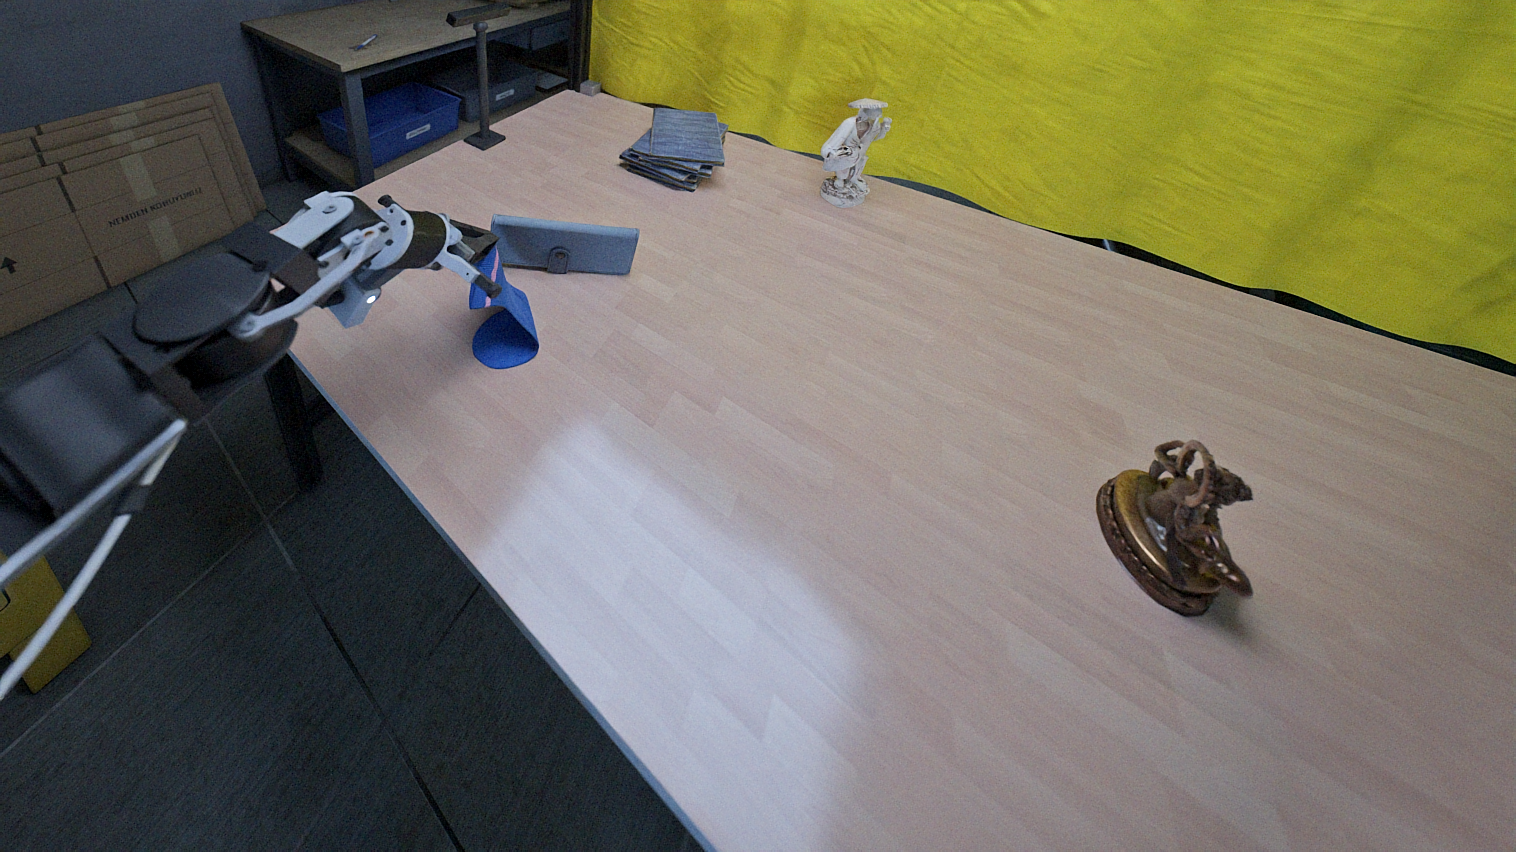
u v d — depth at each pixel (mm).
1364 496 428
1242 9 604
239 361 284
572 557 372
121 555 758
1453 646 342
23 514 210
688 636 334
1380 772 290
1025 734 299
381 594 726
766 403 490
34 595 631
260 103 1608
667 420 471
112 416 233
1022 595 360
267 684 641
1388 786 286
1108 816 273
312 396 1002
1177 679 323
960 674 322
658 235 726
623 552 376
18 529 206
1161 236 712
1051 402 500
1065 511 411
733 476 428
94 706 620
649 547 379
